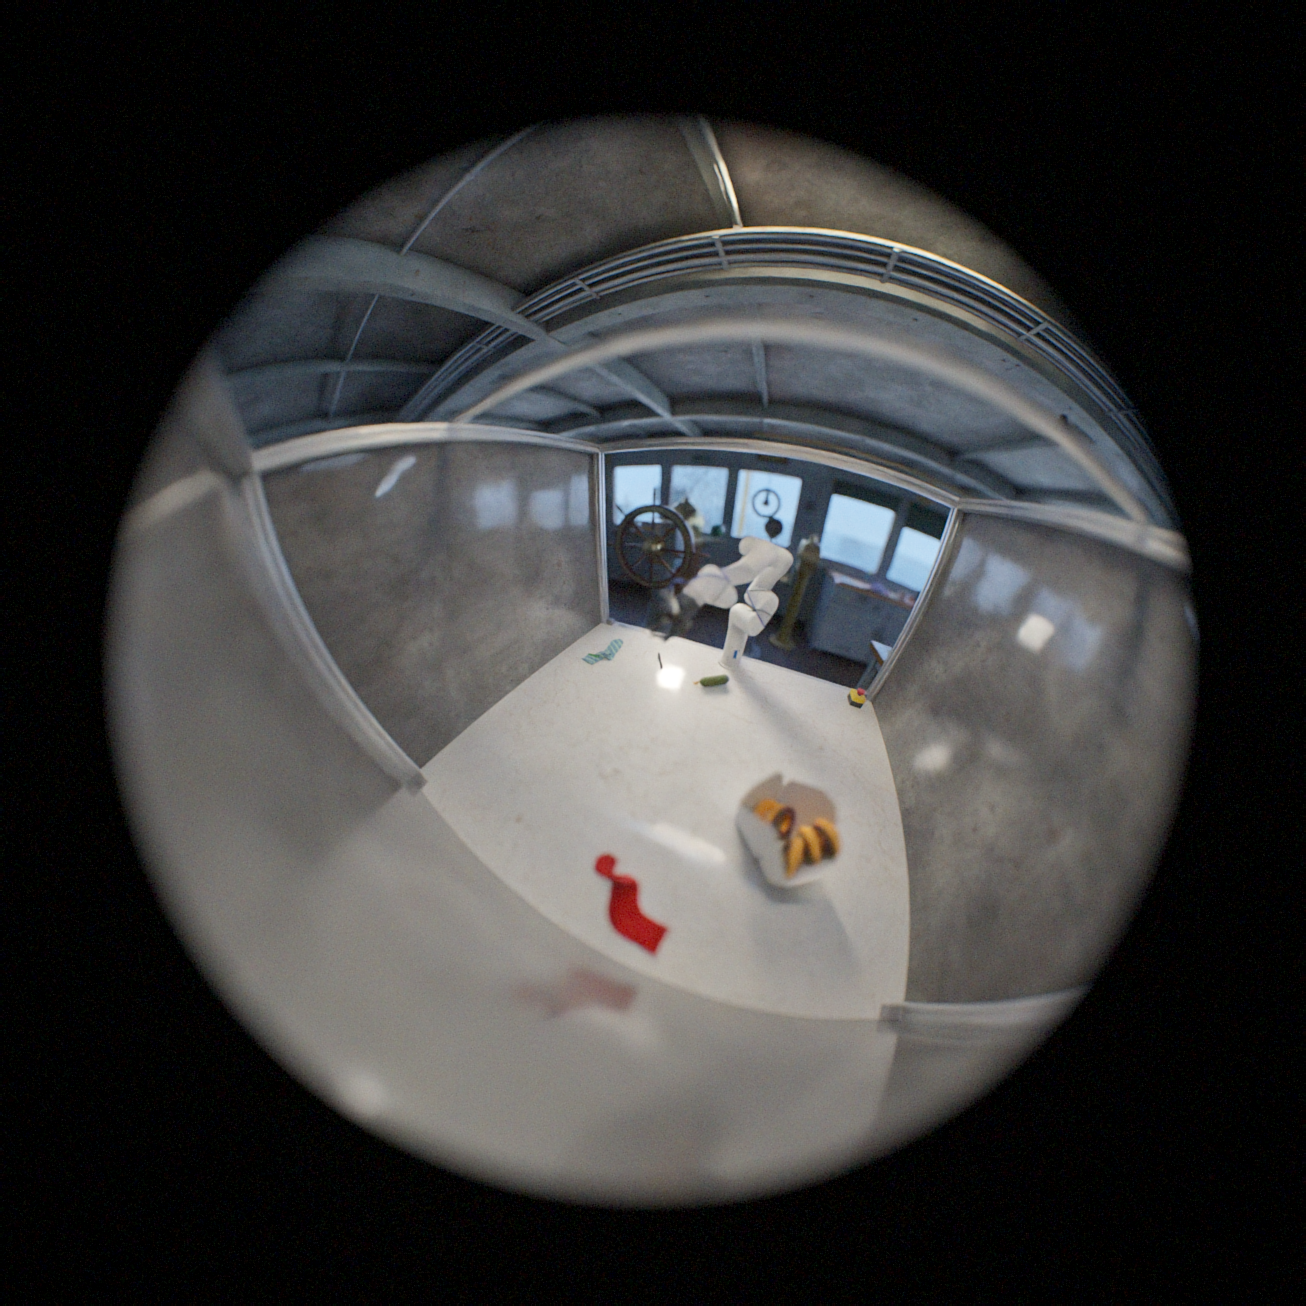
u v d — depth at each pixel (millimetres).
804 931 343
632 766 748
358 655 412
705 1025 133
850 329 100
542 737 816
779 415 1296
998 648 316
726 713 944
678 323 172
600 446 918
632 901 430
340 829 102
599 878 476
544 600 1030
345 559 325
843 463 591
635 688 1048
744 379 1015
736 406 1379
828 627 2441
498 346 512
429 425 346
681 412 1560
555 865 489
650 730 870
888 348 96
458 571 634
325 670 317
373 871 103
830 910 369
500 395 327
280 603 194
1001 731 266
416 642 568
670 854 533
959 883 209
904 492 1652
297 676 181
